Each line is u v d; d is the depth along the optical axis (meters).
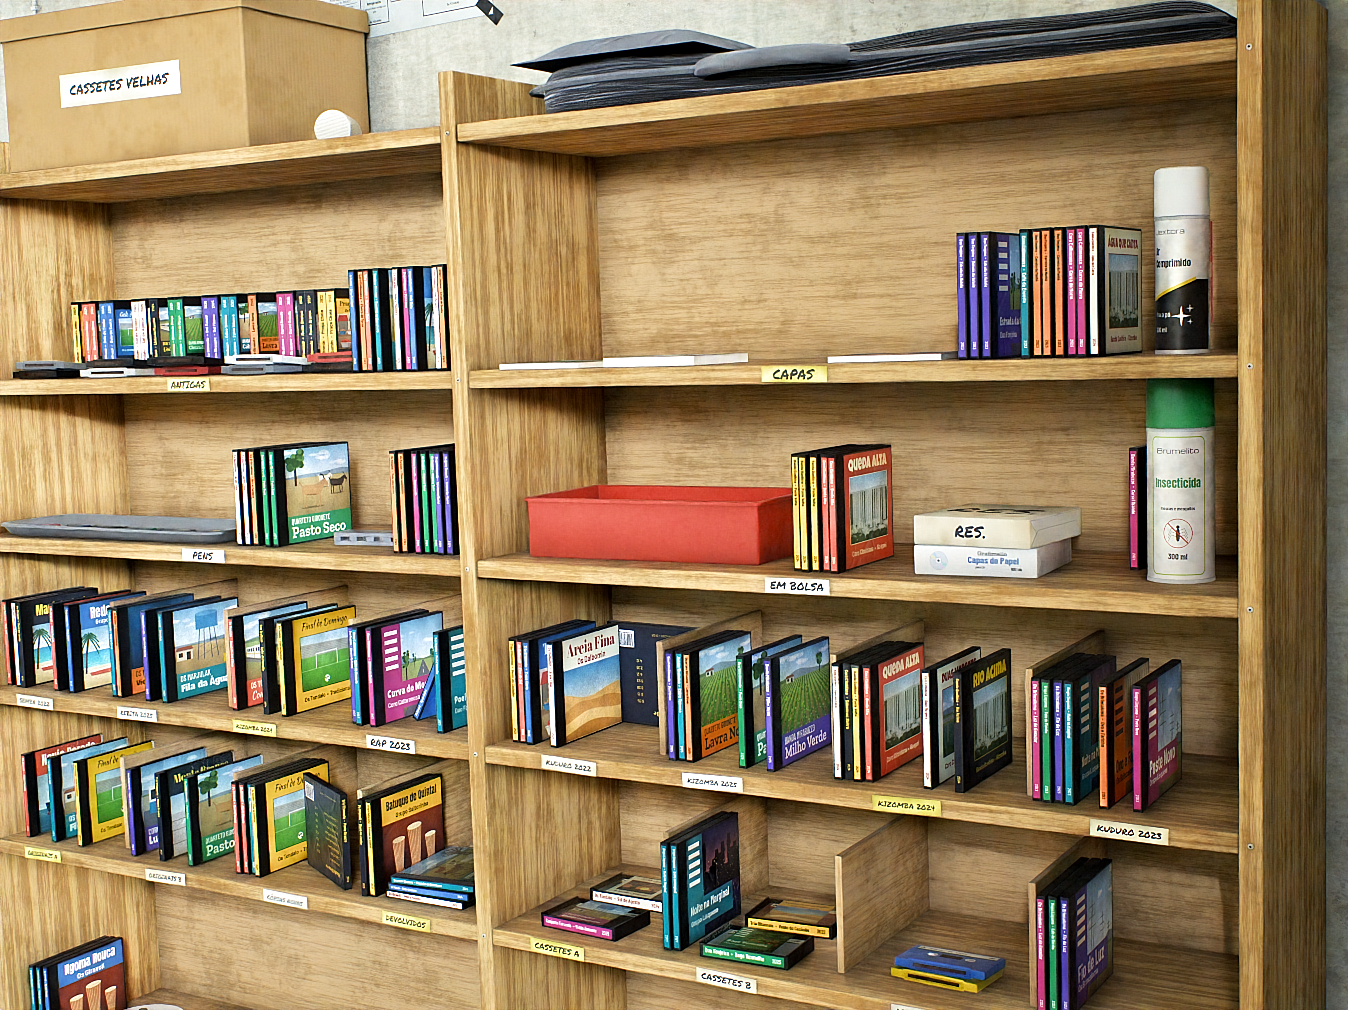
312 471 2.307
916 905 2.081
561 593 2.208
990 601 1.735
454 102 2.004
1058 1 1.938
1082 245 1.677
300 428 2.557
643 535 1.996
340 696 2.361
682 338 2.213
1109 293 1.704
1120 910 1.994
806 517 1.858
